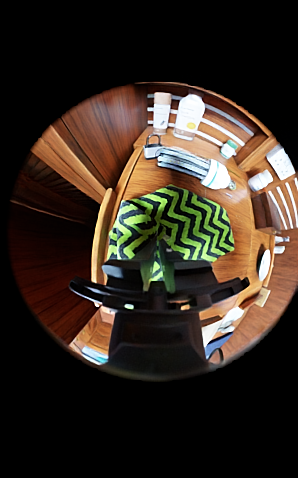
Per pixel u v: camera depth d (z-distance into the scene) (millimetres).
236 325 293
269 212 101
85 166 70
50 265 147
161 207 128
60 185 99
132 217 102
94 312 149
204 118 94
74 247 370
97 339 356
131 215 102
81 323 84
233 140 118
